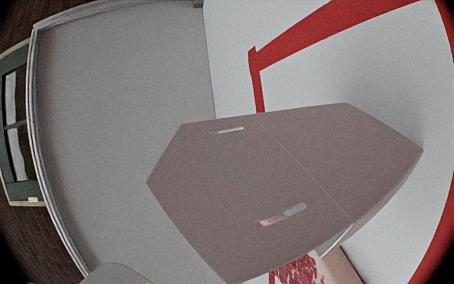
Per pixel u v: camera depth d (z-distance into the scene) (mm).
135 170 424
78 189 370
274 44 174
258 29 198
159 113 438
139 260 426
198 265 485
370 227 87
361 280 83
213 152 58
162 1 413
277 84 185
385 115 77
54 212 315
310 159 54
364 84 89
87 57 365
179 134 68
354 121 80
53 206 318
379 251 75
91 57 369
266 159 55
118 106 404
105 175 398
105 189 398
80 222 368
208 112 477
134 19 398
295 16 133
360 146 60
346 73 101
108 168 400
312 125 75
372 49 76
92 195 385
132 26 399
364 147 59
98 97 385
